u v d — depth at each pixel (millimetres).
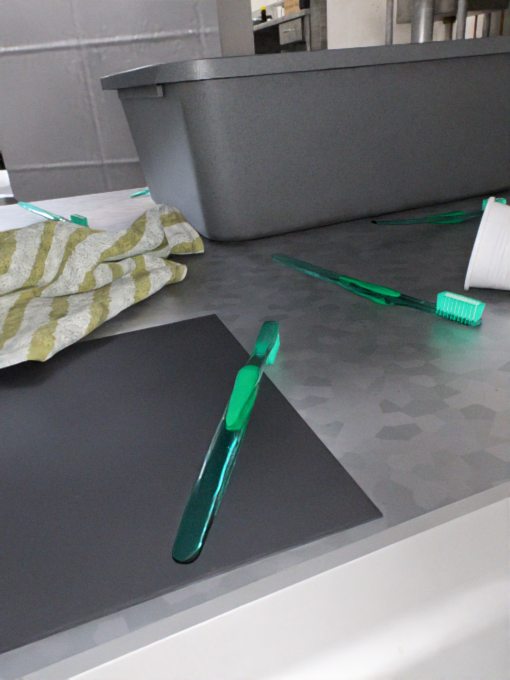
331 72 539
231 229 579
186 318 413
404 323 374
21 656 173
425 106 601
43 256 459
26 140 1300
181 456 256
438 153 638
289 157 564
